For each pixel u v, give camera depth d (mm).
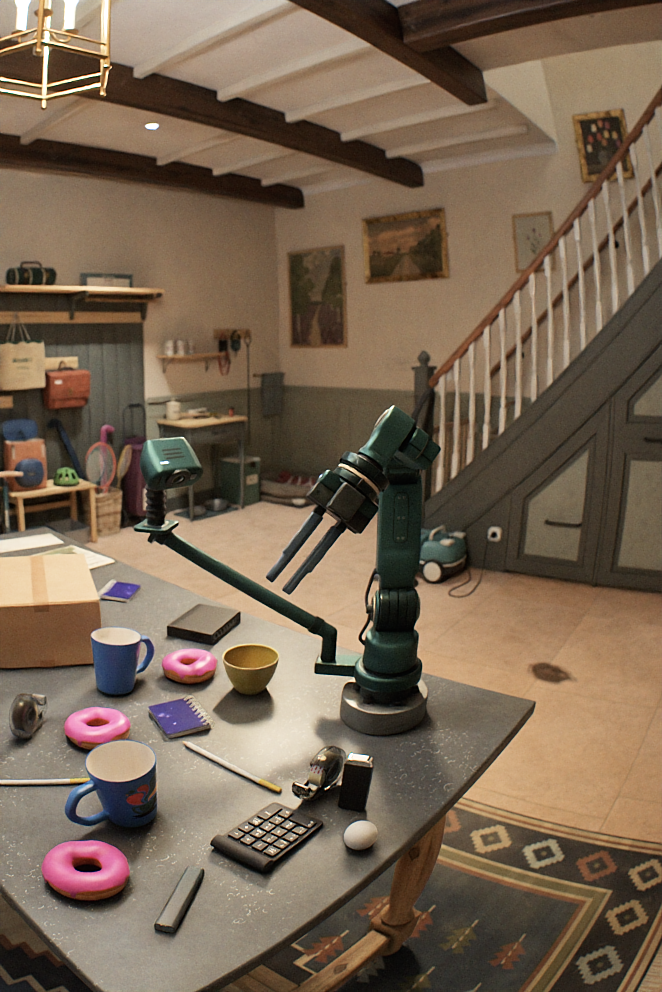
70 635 1142
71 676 1102
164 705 981
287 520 4898
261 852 585
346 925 982
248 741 871
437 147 4127
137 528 1034
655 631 2118
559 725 1676
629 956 505
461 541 3375
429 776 708
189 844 621
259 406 5981
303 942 943
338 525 743
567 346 3029
